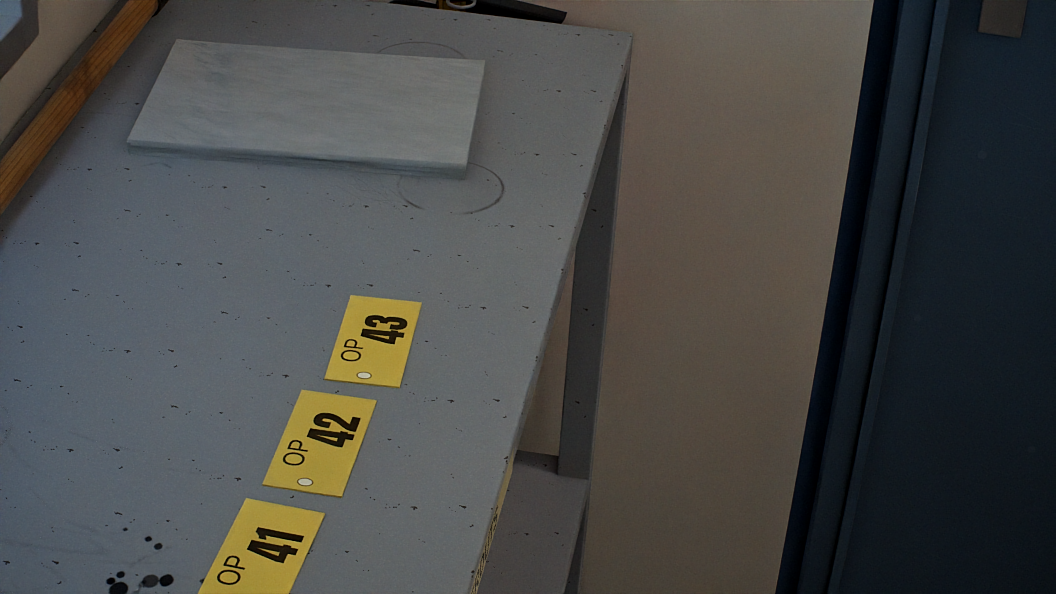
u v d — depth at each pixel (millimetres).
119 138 1387
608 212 1630
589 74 1503
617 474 2110
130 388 1141
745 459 2069
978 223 1887
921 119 1805
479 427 1128
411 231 1301
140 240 1276
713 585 2172
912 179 1841
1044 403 1985
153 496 1060
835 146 1849
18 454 1083
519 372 1175
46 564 1008
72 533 1030
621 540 2160
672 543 2150
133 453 1090
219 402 1135
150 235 1281
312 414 1128
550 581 1670
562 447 1773
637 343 2013
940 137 1844
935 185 1873
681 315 1985
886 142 1837
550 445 2105
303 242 1283
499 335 1206
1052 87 1793
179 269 1249
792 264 1929
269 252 1271
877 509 2098
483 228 1308
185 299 1221
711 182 1895
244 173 1354
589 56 1529
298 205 1322
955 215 1887
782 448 2053
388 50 1521
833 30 1784
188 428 1112
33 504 1048
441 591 1010
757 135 1858
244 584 1003
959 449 2036
